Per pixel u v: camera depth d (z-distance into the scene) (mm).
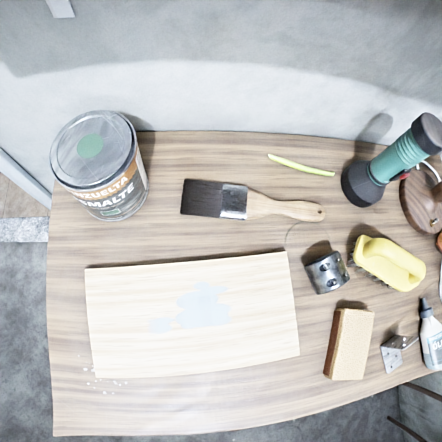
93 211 333
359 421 1089
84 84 301
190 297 342
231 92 354
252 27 245
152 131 421
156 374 308
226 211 383
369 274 386
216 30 248
